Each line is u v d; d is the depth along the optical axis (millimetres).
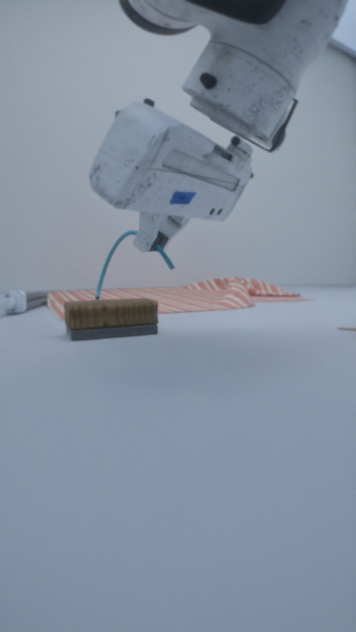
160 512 108
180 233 956
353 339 364
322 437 157
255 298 728
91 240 867
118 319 364
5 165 751
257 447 151
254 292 764
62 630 60
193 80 235
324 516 101
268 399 207
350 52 1065
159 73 849
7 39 677
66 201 826
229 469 135
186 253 973
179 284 980
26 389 214
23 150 761
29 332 380
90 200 848
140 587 76
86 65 772
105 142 221
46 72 738
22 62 709
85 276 877
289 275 1127
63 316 480
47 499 111
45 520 100
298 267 1137
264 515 105
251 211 1031
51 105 763
